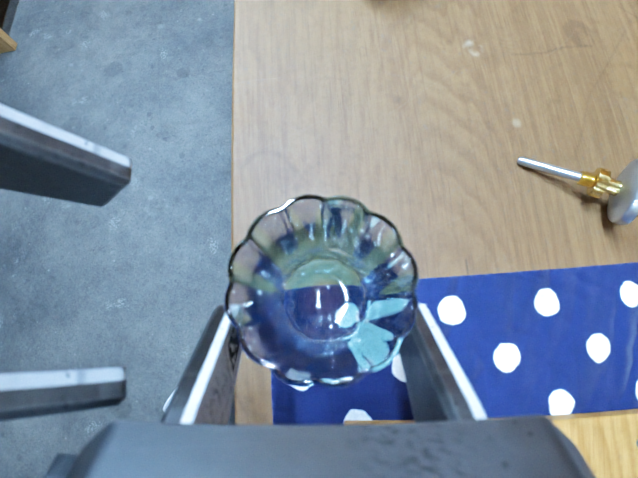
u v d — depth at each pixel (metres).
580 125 0.238
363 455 0.061
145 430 0.064
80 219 1.158
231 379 0.116
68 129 1.233
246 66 0.253
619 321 0.209
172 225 1.146
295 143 0.239
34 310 1.096
